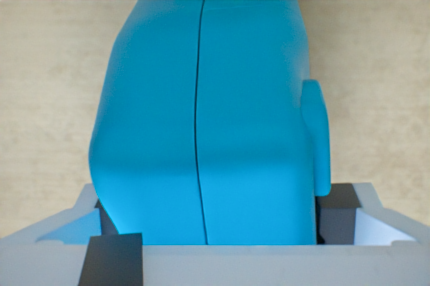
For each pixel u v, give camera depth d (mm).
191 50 149
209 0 173
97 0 244
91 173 135
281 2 168
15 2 246
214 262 111
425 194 276
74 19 248
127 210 135
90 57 255
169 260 112
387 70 252
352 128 263
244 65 142
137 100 137
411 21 242
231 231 135
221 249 116
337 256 112
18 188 284
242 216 133
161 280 106
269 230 135
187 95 137
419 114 259
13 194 285
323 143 132
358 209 148
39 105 265
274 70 140
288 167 128
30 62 257
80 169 278
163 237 137
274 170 128
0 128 271
